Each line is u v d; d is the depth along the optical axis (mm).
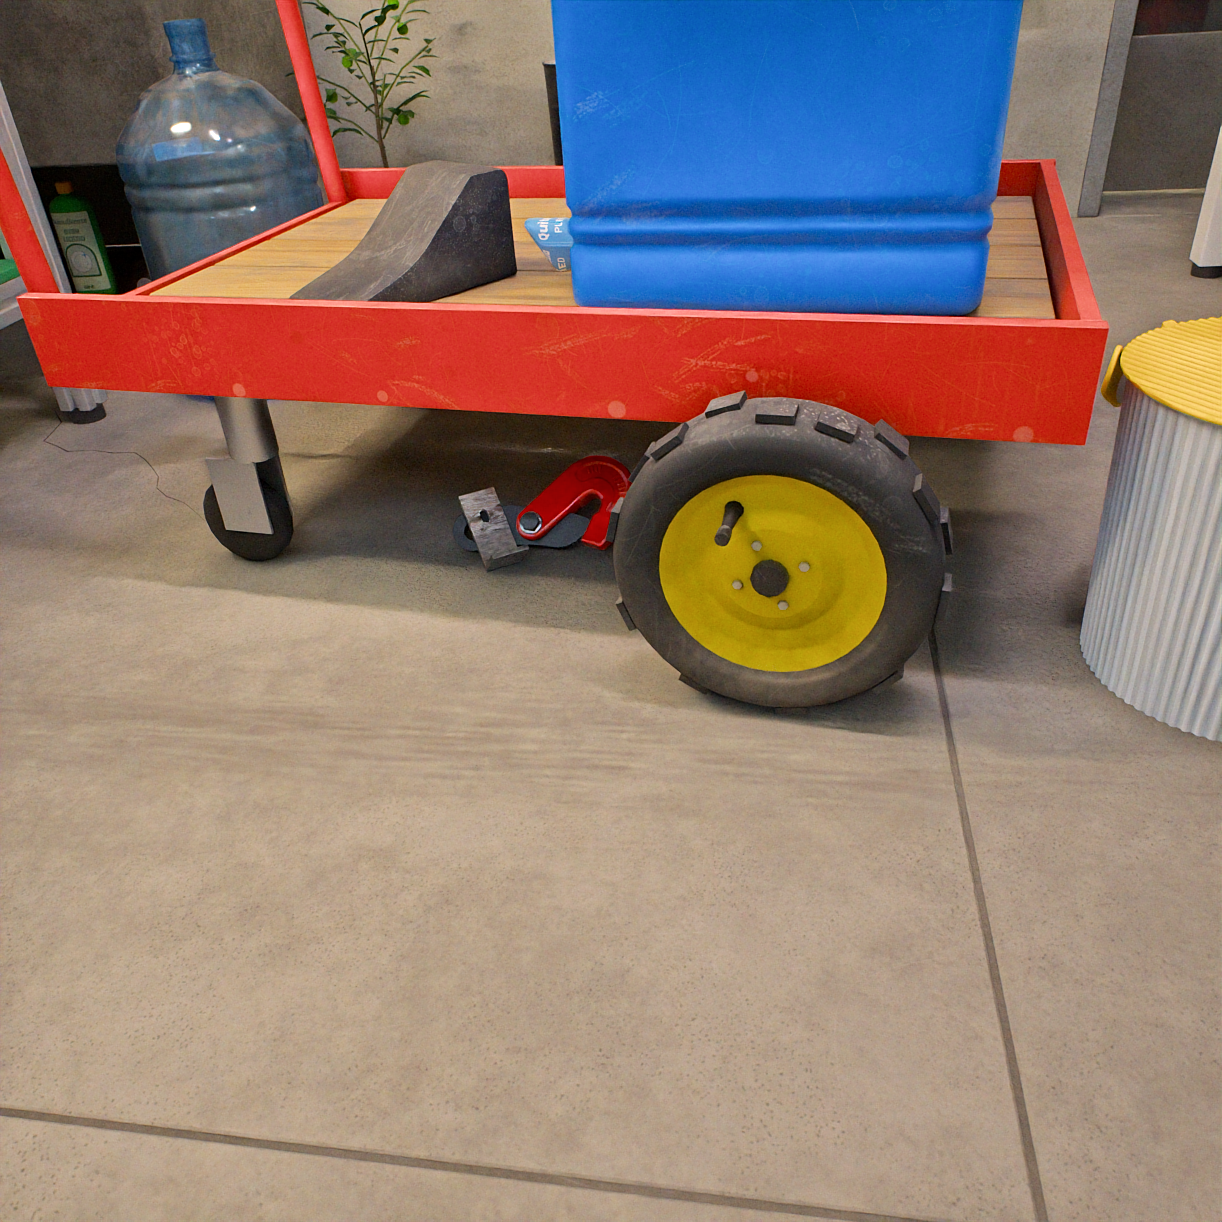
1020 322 705
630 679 904
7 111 1319
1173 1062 574
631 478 801
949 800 755
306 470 1322
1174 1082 564
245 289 1044
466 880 720
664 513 769
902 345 731
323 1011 637
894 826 737
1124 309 1647
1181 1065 572
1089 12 1962
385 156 2090
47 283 950
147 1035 631
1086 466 1192
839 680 803
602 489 1076
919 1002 616
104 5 1663
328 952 675
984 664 889
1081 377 708
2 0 1683
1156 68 2141
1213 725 784
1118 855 701
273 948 681
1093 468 1187
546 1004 631
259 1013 639
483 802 785
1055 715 827
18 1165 566
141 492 1298
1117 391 831
